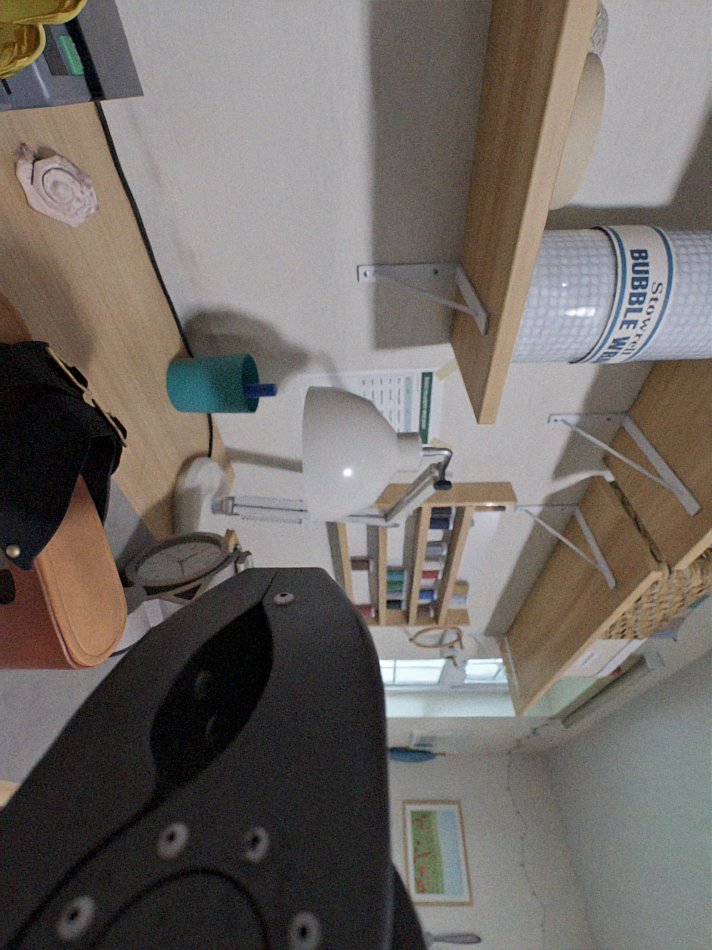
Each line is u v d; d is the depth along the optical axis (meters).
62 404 0.210
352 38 0.354
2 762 0.261
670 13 0.338
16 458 0.203
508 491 0.753
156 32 0.352
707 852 1.385
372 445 0.349
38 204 0.288
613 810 1.966
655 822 1.659
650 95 0.378
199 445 0.585
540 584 1.012
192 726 0.088
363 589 1.075
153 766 0.065
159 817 0.058
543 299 0.369
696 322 0.377
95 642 0.232
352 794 0.060
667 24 0.343
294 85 0.378
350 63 0.366
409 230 0.467
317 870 0.052
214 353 0.584
